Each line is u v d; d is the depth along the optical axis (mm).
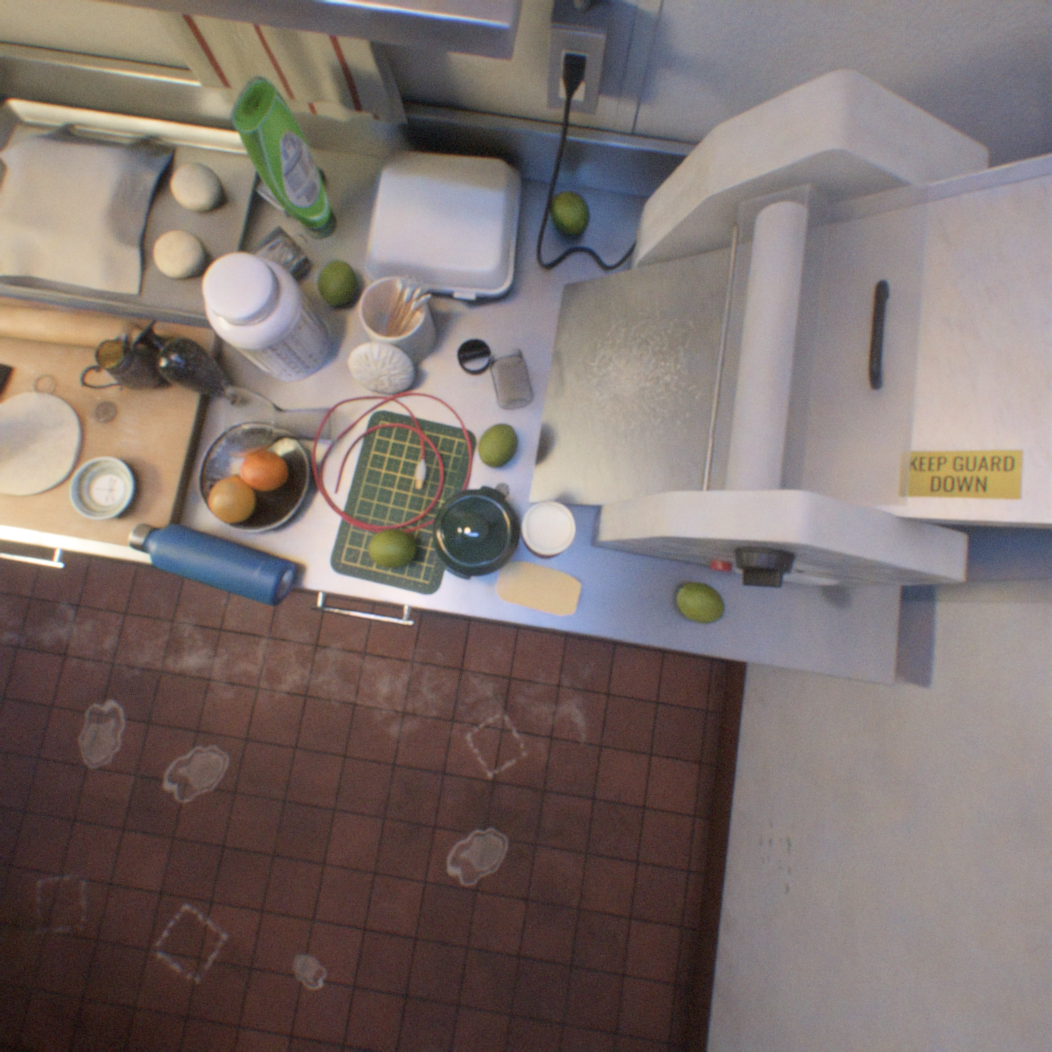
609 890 1655
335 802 1687
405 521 888
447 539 772
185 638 1750
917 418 609
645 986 1621
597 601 875
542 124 873
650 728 1715
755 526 568
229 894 1653
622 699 1727
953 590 861
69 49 891
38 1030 1605
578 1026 1607
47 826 1677
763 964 1249
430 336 893
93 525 866
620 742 1710
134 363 827
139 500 871
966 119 766
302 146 806
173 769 1699
